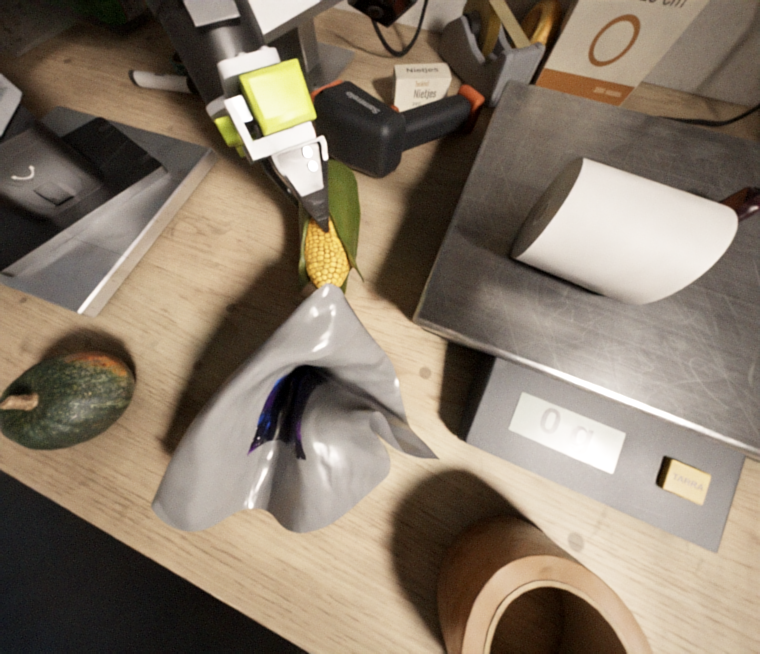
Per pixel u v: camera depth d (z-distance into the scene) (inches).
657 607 6.67
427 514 7.31
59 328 9.08
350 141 10.12
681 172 8.96
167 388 8.42
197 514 6.04
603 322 7.02
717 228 4.90
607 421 6.91
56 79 13.83
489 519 7.10
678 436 6.72
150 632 32.10
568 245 5.71
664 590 6.78
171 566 6.86
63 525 35.75
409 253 10.28
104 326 9.12
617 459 6.79
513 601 6.68
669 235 5.04
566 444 6.91
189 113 13.00
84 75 13.97
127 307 9.38
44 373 6.66
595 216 5.28
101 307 9.23
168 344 8.92
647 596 6.74
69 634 31.97
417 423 8.13
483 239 7.92
